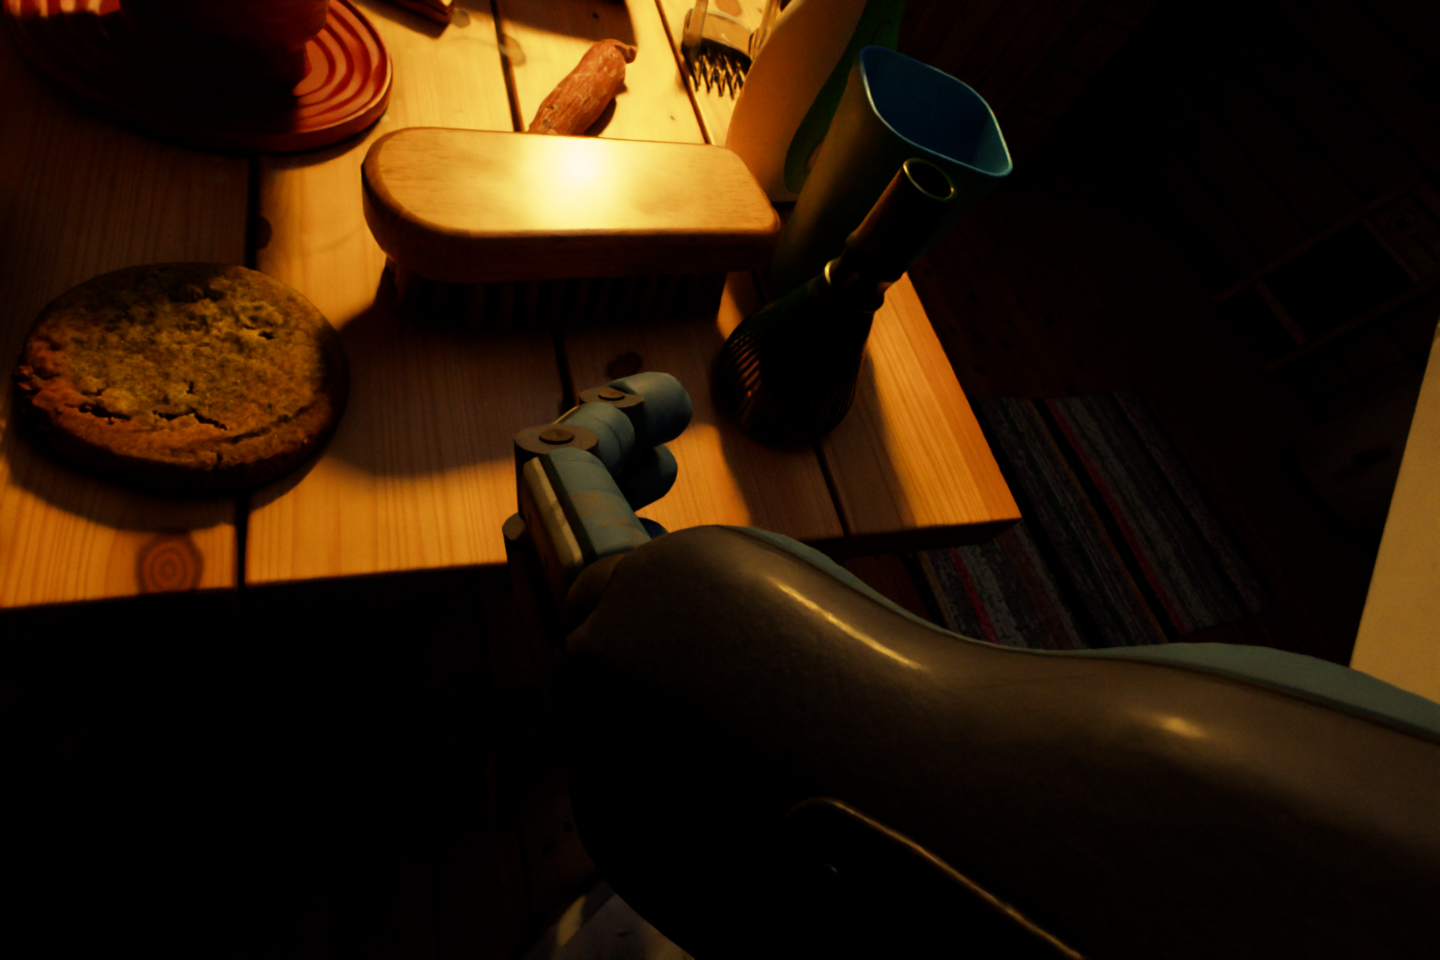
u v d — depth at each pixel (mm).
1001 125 1861
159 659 572
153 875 685
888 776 55
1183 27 2532
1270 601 1603
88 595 176
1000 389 1608
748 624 64
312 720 593
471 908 767
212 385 202
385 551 208
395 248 218
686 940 77
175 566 186
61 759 413
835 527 278
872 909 53
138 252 224
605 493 94
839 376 265
